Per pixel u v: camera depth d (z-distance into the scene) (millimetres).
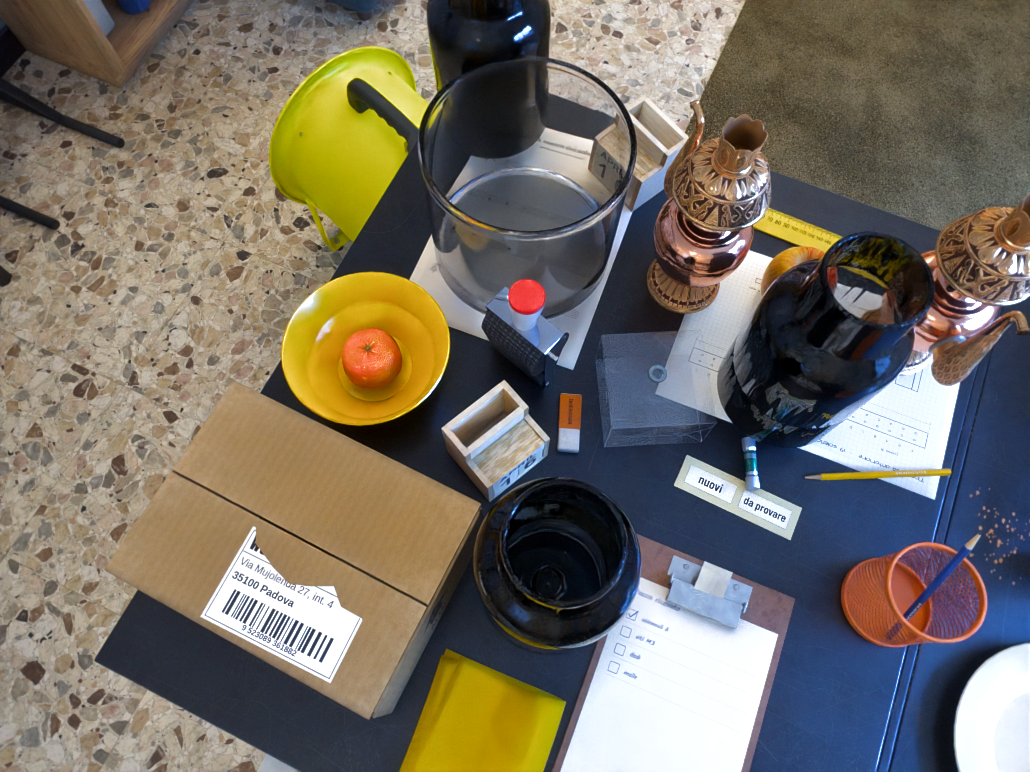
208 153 1857
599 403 796
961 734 665
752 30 1985
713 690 690
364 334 771
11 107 1909
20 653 1431
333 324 805
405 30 2003
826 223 878
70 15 1724
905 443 780
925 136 1860
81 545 1506
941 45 1968
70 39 1822
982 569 733
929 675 698
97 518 1525
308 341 788
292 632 607
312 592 619
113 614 1457
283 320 1689
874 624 711
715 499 757
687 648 703
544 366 734
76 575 1484
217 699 691
